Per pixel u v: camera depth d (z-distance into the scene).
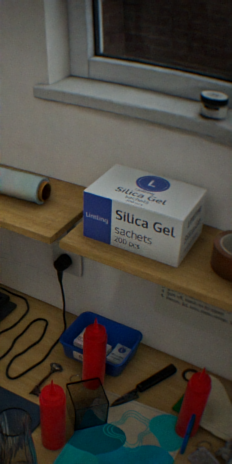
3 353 1.352
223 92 0.929
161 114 0.939
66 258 1.318
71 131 1.130
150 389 1.211
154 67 1.017
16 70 1.127
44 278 1.454
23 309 1.480
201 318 1.162
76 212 1.097
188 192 0.937
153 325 1.285
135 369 1.266
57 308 1.472
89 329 1.148
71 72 1.136
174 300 1.189
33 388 1.241
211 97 0.870
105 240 0.996
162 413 1.146
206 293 0.860
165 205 0.905
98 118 1.066
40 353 1.341
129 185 0.970
